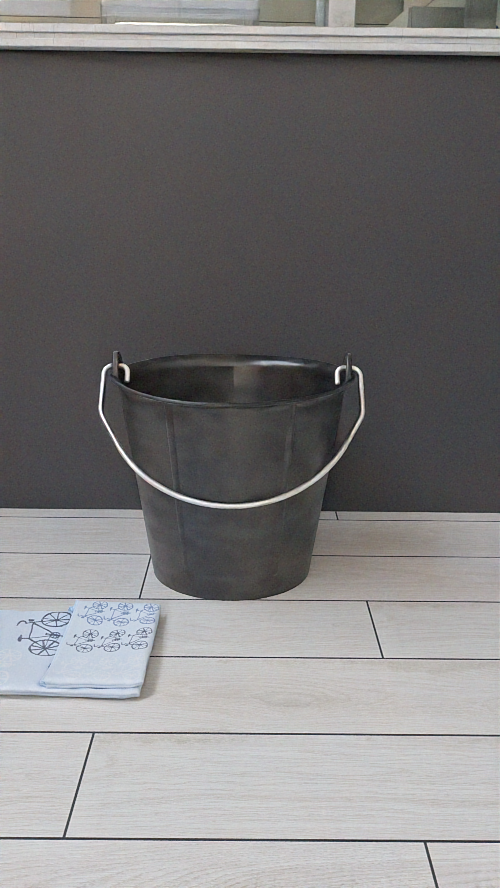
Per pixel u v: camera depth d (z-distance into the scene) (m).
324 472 1.069
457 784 0.770
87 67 1.247
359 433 1.392
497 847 0.696
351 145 1.276
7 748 0.813
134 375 1.186
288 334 1.349
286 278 1.326
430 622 1.061
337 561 1.233
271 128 1.269
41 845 0.693
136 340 1.351
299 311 1.340
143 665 0.920
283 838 0.703
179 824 0.718
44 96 1.257
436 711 0.879
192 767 0.789
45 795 0.750
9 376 1.365
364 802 0.746
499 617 1.075
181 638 1.016
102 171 1.284
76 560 1.227
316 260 1.319
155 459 1.068
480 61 1.246
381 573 1.196
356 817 0.728
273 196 1.294
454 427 1.389
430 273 1.325
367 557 1.248
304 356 1.358
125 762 0.795
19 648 0.972
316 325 1.346
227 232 1.308
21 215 1.301
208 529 1.071
